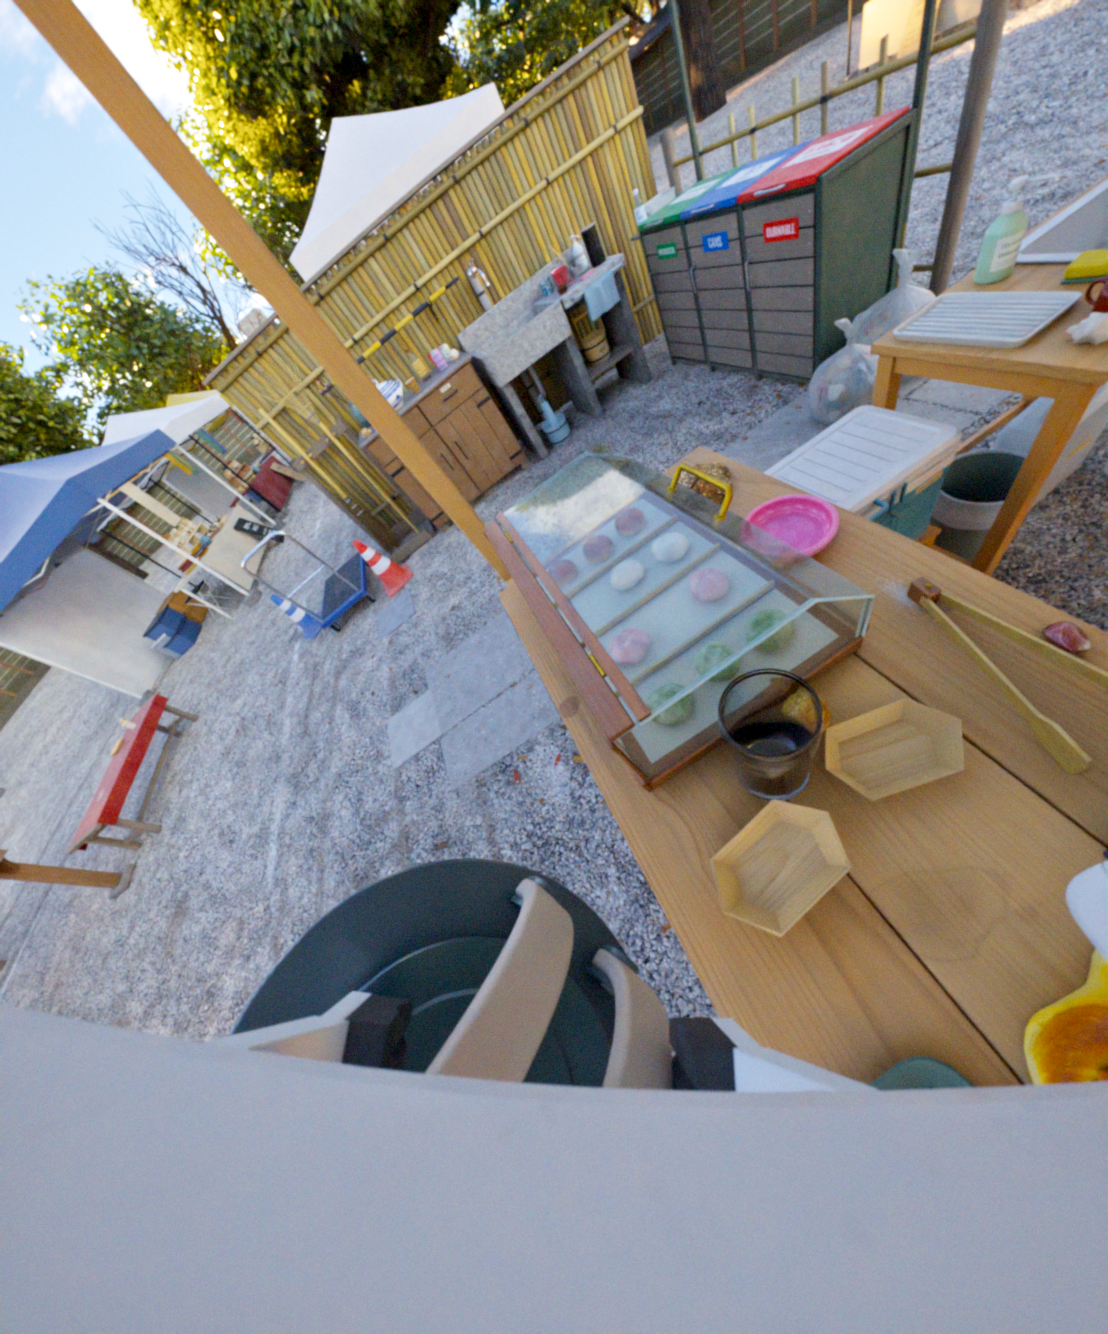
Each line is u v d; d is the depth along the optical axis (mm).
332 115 12743
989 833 290
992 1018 241
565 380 2895
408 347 2354
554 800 1443
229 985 1714
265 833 2206
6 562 3553
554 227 2405
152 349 18762
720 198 1637
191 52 9220
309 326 497
